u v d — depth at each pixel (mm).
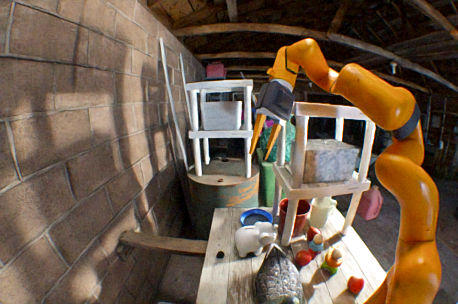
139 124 1081
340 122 757
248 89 970
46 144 370
